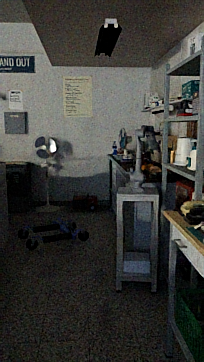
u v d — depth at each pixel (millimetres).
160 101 3851
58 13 2755
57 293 2589
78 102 5227
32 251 3472
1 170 3559
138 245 2853
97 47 3672
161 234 2738
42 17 2855
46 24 3048
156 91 4819
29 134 5262
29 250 3500
